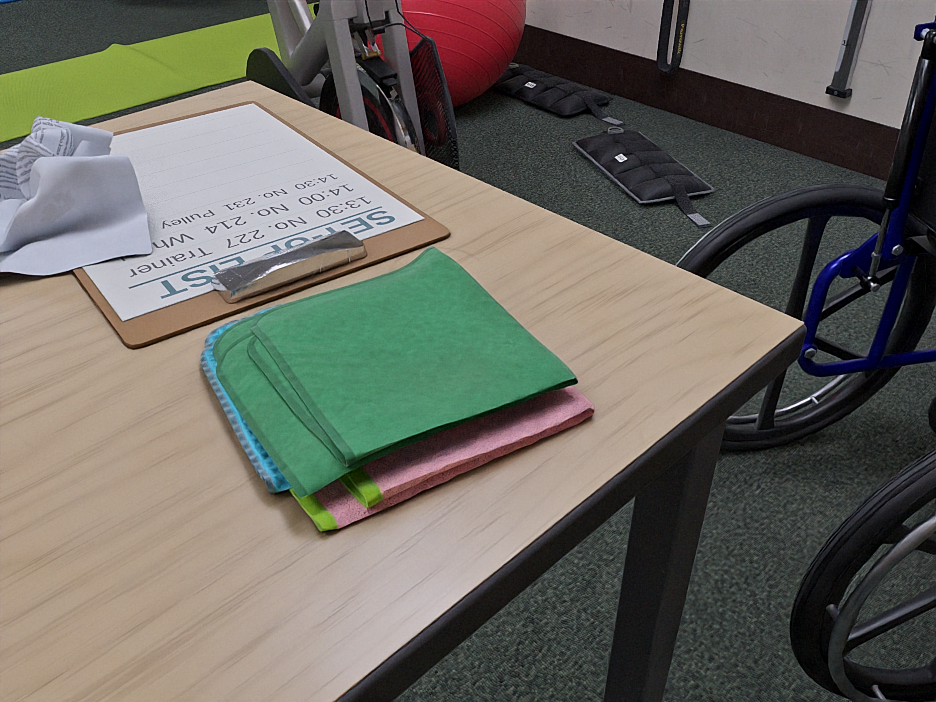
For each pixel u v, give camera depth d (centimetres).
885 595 129.3
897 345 145.8
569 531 40.3
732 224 125.0
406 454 41.8
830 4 233.4
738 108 265.0
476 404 42.1
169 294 54.0
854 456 153.2
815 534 138.8
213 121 76.6
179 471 42.1
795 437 153.7
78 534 38.9
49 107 285.5
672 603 65.6
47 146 60.9
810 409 153.5
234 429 43.3
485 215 63.4
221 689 32.8
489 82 268.7
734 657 120.8
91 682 33.0
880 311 190.1
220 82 304.9
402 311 49.0
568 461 42.7
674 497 58.2
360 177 67.5
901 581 131.3
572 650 121.7
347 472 39.3
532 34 310.6
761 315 53.0
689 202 228.6
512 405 42.9
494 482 41.6
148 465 42.5
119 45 332.8
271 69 199.4
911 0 218.9
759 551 136.0
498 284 55.8
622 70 289.5
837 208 126.6
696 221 222.4
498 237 60.8
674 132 270.1
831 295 195.2
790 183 241.2
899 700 112.6
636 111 284.1
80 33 351.8
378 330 47.6
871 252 126.1
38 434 44.3
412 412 41.5
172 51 332.0
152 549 38.2
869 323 186.4
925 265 136.7
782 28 245.5
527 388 43.2
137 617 35.4
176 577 37.0
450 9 243.4
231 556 37.9
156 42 340.9
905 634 123.8
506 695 116.1
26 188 61.7
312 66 199.3
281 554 38.0
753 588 130.3
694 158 254.5
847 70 234.5
